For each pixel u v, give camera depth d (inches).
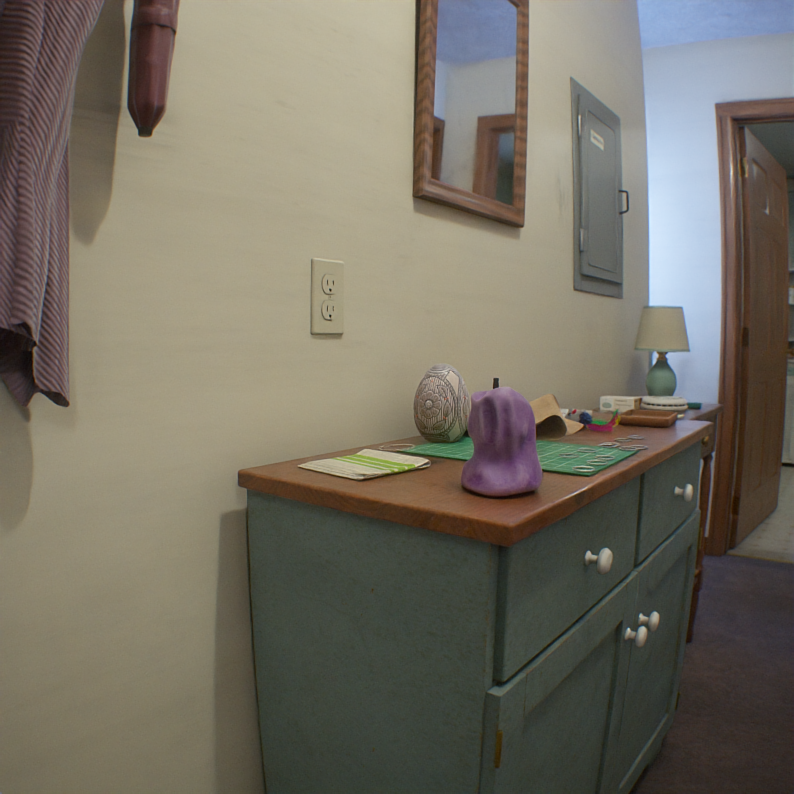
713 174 110.01
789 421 192.35
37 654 25.74
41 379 23.69
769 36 100.04
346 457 36.36
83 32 22.02
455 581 26.45
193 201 31.49
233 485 34.71
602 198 73.23
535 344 62.21
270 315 36.13
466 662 26.36
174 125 30.10
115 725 28.88
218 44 31.56
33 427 25.68
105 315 28.17
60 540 26.81
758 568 105.87
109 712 28.64
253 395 35.51
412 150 45.38
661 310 75.77
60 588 26.79
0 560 24.49
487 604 25.61
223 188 32.89
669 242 116.28
